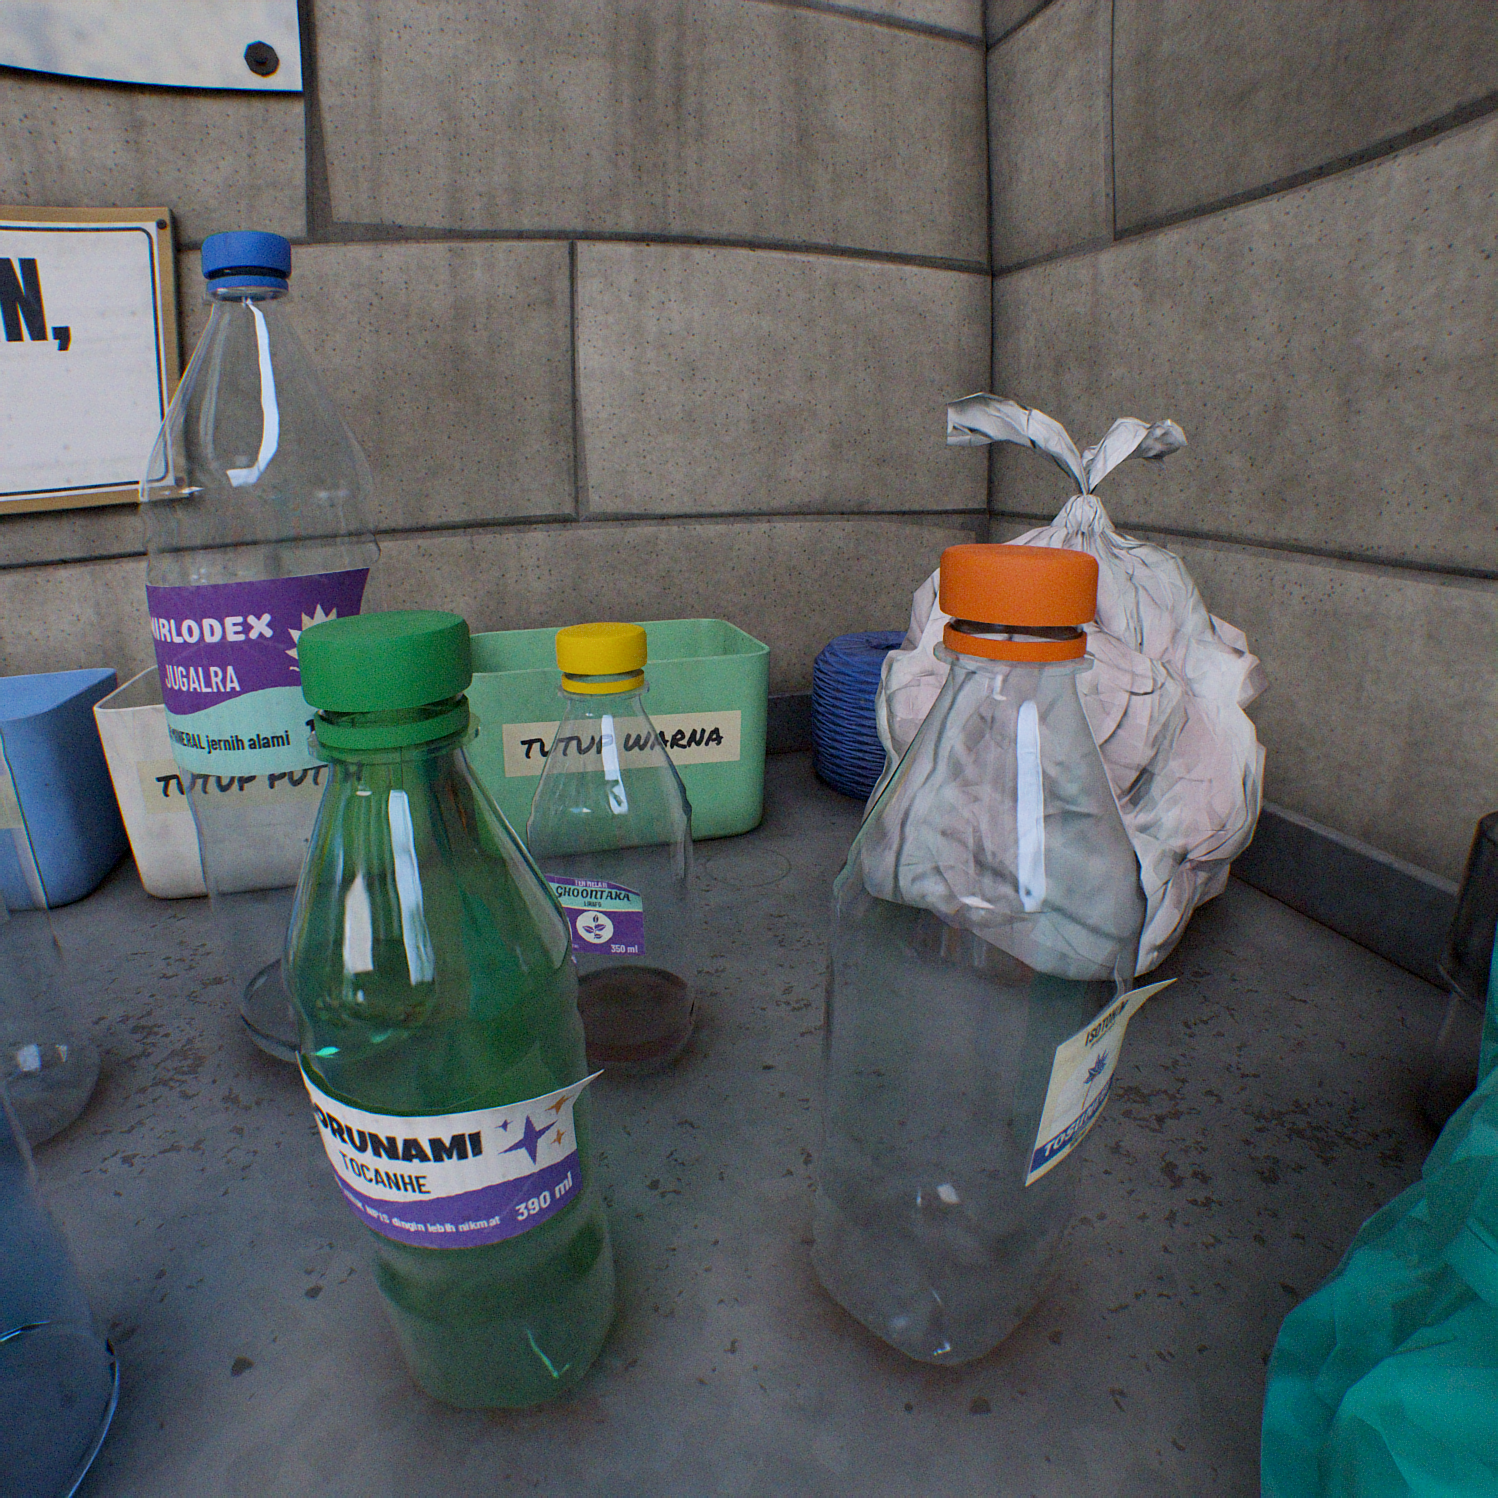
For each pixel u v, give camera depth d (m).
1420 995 0.323
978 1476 0.161
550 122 0.530
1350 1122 0.257
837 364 0.643
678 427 0.619
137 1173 0.242
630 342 0.592
